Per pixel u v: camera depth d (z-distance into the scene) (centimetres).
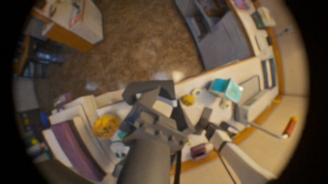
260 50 33.5
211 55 90.0
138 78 123.2
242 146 26.9
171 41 122.0
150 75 123.4
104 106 34.0
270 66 34.0
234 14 36.9
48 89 118.1
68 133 16.7
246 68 34.8
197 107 34.9
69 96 34.1
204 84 34.5
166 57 122.9
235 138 34.1
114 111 34.2
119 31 119.3
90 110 32.1
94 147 25.1
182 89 34.4
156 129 6.5
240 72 34.8
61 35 54.8
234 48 52.8
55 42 113.5
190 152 35.9
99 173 19.2
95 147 25.6
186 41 122.4
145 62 122.5
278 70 33.9
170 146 7.0
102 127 23.1
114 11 116.8
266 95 25.6
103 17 116.6
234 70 34.7
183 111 11.9
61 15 40.5
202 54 109.3
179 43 122.3
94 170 18.1
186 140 7.2
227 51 62.4
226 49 62.7
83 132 23.4
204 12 70.1
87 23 70.7
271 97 36.6
